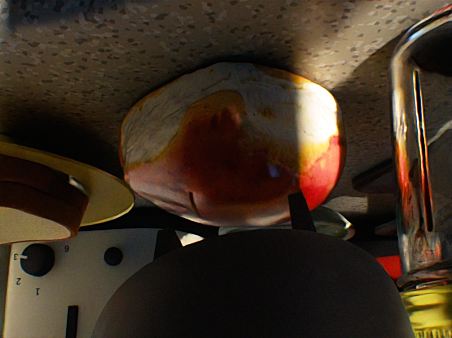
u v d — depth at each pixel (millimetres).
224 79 207
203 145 202
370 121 268
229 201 207
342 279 114
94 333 128
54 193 316
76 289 413
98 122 269
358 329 103
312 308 106
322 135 217
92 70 220
